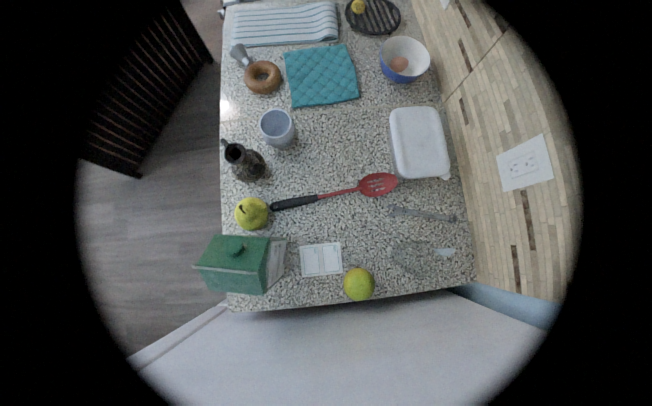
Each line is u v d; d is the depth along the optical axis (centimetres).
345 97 59.3
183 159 151.3
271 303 52.4
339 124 59.2
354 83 60.0
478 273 53.2
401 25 64.8
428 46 62.7
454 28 48.9
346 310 56.0
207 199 147.5
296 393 25.5
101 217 144.1
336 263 53.8
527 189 36.8
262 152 57.8
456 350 30.3
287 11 63.9
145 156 151.3
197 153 152.1
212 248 33.9
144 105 125.7
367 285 46.8
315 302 52.6
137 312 135.2
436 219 56.0
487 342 30.4
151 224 144.3
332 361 32.6
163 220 144.9
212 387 26.8
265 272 35.8
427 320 43.1
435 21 56.0
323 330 45.0
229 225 54.9
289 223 55.2
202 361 34.2
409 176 49.3
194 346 40.2
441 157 50.3
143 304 136.2
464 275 54.0
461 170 56.9
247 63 59.0
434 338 35.3
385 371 28.3
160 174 149.5
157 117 139.8
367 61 62.3
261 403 23.7
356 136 58.8
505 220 43.1
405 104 60.5
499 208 44.6
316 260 53.8
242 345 40.4
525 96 33.9
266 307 52.2
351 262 54.1
